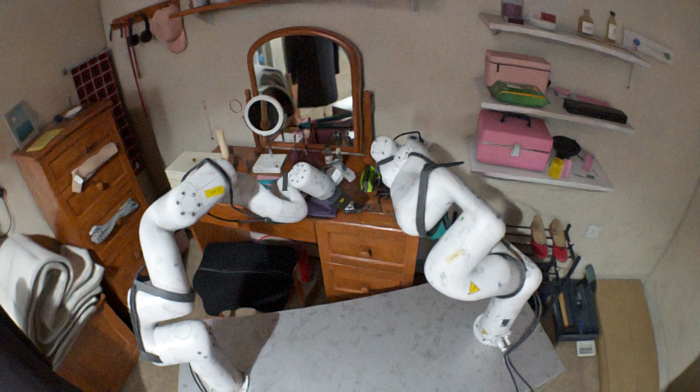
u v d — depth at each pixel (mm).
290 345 908
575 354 1285
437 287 564
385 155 890
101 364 1149
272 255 1369
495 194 1464
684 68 755
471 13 1040
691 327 782
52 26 1055
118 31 1431
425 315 966
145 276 657
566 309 1521
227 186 693
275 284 1247
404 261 1216
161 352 581
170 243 642
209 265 1423
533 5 942
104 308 1228
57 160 990
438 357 844
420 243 1770
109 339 1236
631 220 1293
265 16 1244
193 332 615
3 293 769
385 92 1326
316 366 850
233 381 741
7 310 752
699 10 491
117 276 1371
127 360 1339
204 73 1481
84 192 1153
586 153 1189
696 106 806
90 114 1125
